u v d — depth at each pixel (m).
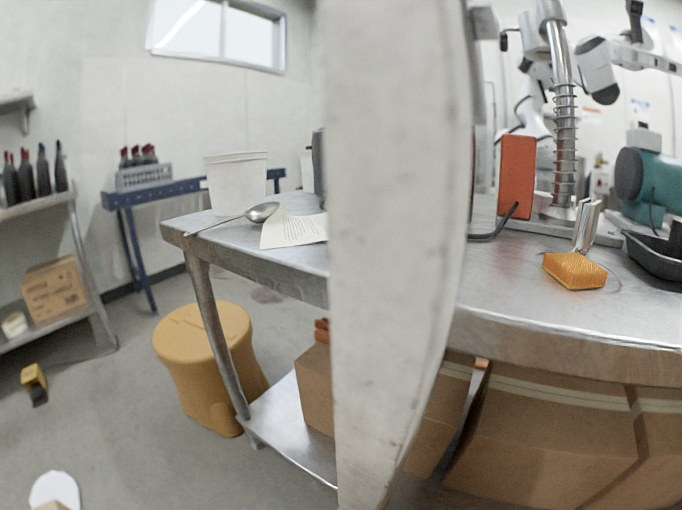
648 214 0.265
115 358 1.023
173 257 2.019
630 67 0.238
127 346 1.134
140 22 1.256
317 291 0.235
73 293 0.935
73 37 0.874
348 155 0.108
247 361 0.783
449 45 0.072
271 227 0.373
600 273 0.148
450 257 0.098
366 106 0.097
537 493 0.260
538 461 0.260
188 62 1.737
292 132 2.959
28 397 0.551
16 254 0.895
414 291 0.107
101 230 1.464
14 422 0.380
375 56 0.088
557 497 0.229
